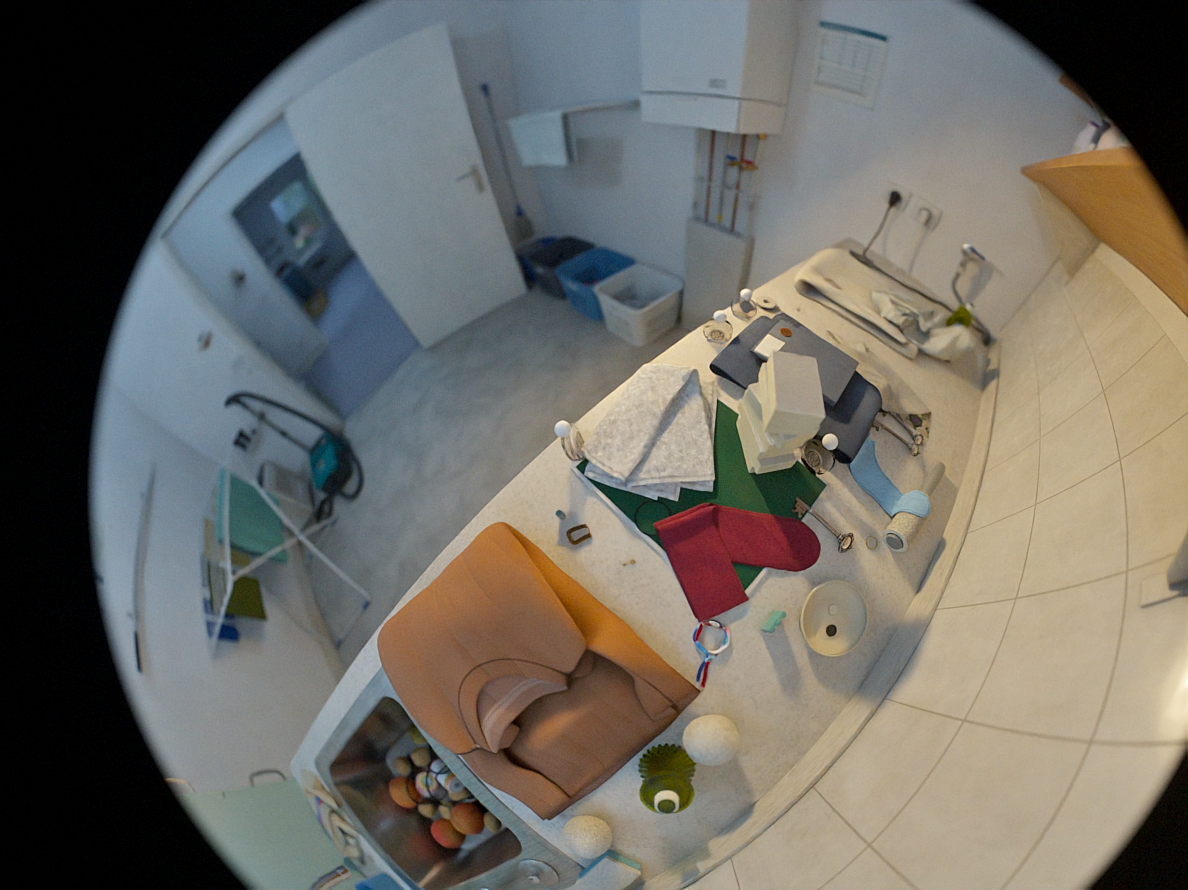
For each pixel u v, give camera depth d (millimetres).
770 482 487
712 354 582
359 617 1207
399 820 313
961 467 505
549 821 302
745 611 425
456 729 298
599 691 356
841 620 412
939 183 436
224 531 474
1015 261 424
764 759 347
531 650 353
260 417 928
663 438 485
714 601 422
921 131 330
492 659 332
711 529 453
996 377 532
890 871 96
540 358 1763
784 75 382
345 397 1757
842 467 501
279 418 1103
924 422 538
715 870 230
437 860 283
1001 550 287
